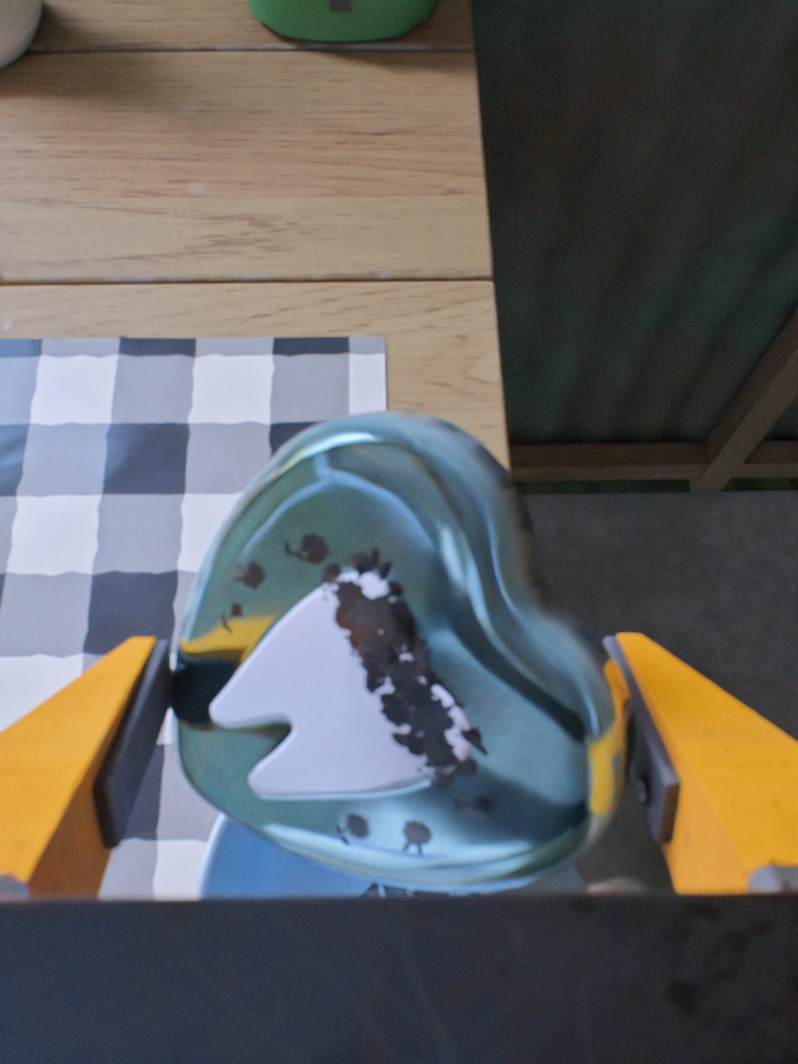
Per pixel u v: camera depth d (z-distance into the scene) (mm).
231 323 391
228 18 467
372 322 393
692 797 99
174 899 58
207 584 120
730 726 108
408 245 410
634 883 1122
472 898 58
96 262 403
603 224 882
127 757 109
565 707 103
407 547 106
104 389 375
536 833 107
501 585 105
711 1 660
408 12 448
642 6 677
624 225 875
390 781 113
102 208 416
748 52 709
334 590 111
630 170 812
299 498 111
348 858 119
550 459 1267
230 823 154
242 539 116
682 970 53
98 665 123
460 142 435
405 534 106
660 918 57
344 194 421
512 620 105
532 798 106
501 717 106
